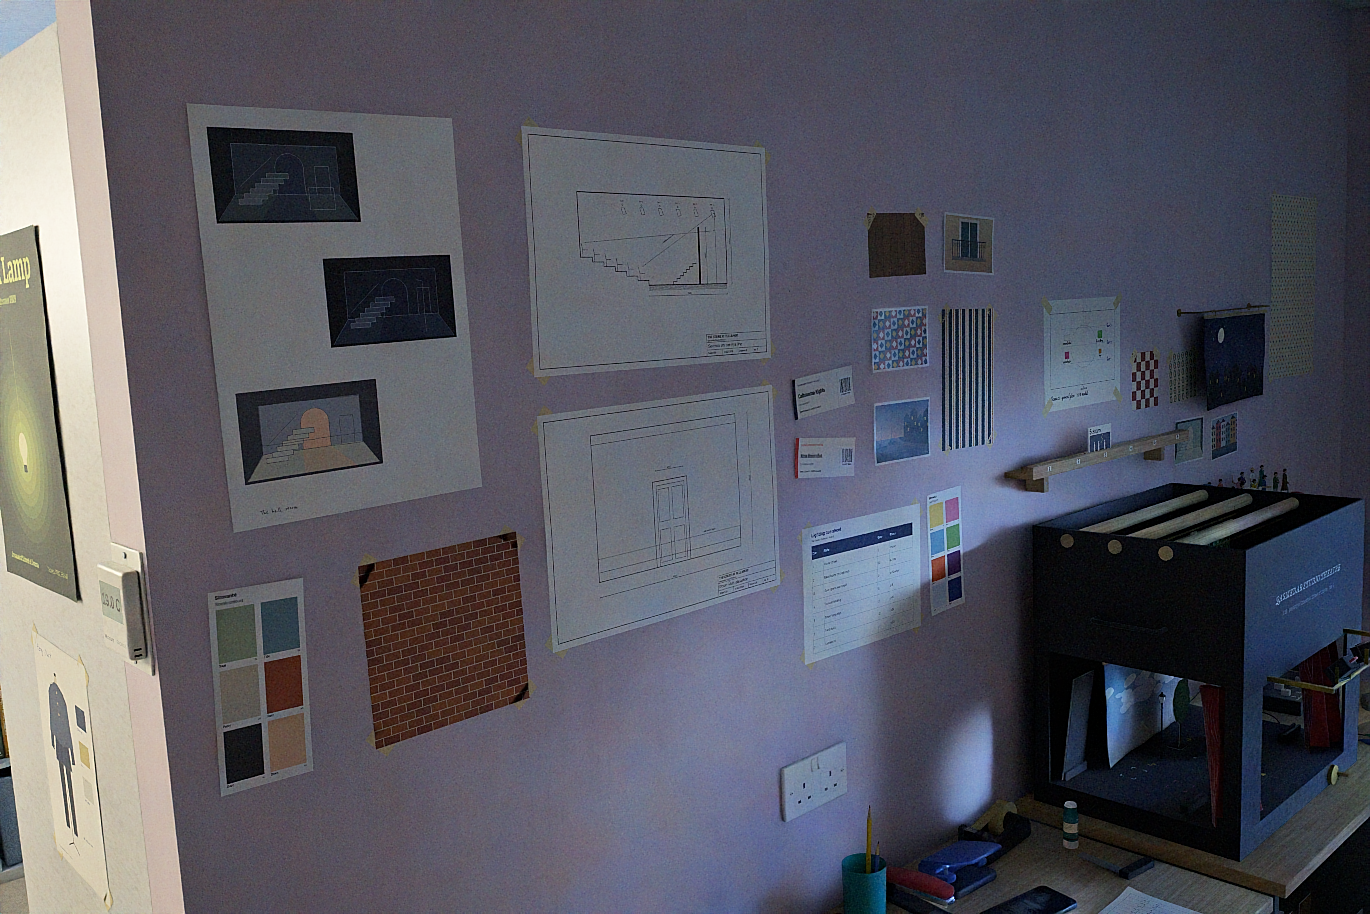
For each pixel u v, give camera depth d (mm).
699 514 1646
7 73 1306
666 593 1613
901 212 1918
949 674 2094
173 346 1149
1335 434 3342
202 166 1155
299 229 1225
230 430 1190
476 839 1428
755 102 1674
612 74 1497
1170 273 2581
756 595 1739
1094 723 2359
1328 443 3308
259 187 1194
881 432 1913
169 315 1145
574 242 1470
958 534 2080
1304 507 2341
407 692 1350
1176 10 2527
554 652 1490
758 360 1711
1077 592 2111
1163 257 2554
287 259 1218
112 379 1154
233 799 1218
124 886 1350
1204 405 2740
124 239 1112
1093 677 2218
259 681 1227
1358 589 2269
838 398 1834
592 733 1542
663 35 1550
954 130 2003
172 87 1133
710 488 1658
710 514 1661
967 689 2136
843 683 1891
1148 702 2342
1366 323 3290
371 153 1275
